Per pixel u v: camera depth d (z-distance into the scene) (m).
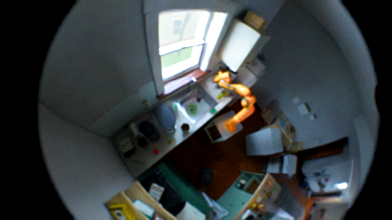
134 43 0.428
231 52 1.103
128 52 0.444
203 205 0.933
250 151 2.160
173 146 1.118
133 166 0.863
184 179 1.407
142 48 0.506
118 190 0.431
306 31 0.850
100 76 0.375
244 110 1.175
